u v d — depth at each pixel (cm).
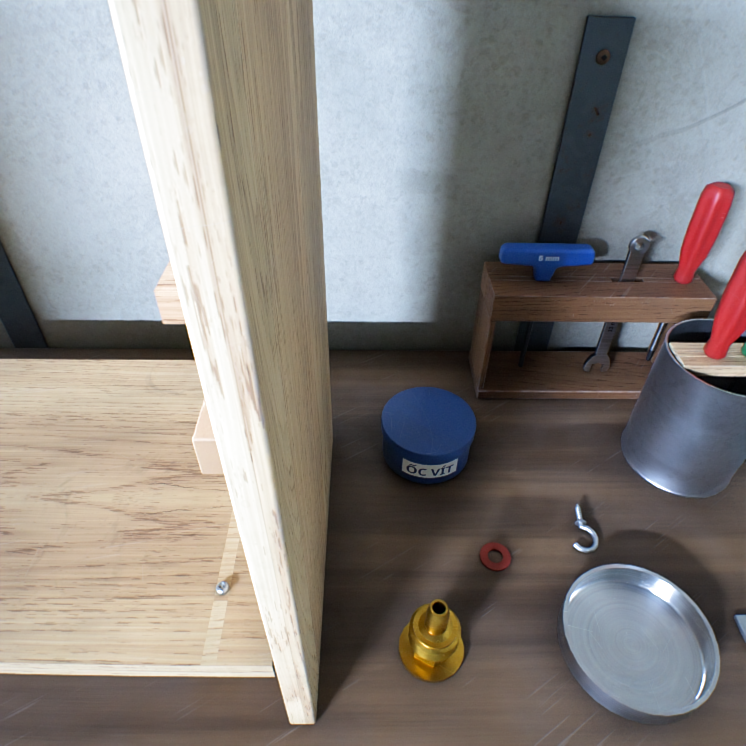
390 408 53.3
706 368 46.0
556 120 50.6
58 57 46.5
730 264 60.7
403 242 58.6
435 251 59.3
